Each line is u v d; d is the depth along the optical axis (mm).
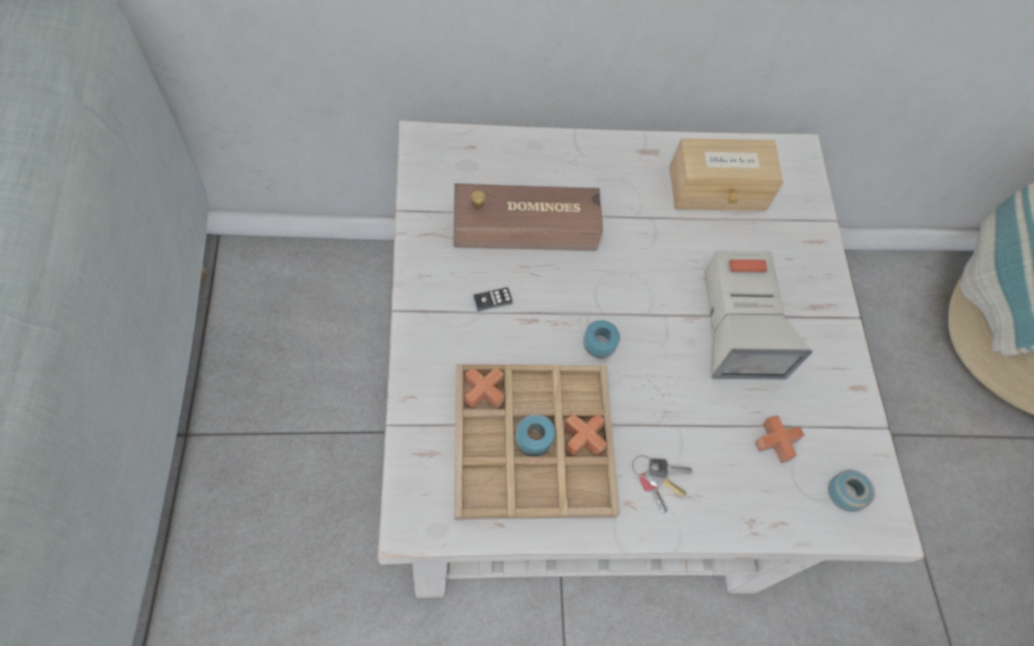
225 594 1298
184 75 1234
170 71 1227
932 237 1679
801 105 1331
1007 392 1517
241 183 1457
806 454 1008
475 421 974
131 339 1009
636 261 1107
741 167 1113
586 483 955
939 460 1517
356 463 1404
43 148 903
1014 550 1458
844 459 1010
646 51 1212
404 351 1014
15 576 781
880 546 967
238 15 1139
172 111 1299
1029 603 1422
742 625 1353
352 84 1251
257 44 1183
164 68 1222
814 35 1205
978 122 1396
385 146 1377
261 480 1377
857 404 1045
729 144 1129
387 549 908
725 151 1123
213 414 1419
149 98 1102
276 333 1495
